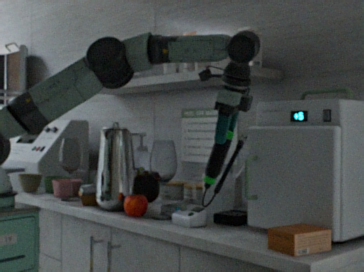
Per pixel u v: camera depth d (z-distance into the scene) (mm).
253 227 1279
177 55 1127
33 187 1988
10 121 1120
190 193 1693
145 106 2155
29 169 2240
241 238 1145
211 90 1851
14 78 3048
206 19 1873
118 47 1138
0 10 3379
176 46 1121
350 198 1086
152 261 1315
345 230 1072
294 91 1572
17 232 1116
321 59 1499
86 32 2529
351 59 1425
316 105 1114
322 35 1497
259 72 1515
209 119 1851
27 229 1136
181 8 1980
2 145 1111
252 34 1096
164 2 2061
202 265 1172
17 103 1133
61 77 1147
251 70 1488
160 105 2077
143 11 2169
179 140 1986
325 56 1489
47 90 1138
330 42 1477
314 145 1083
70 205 1638
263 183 1189
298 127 1116
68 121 2297
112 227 1458
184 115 1956
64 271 1675
